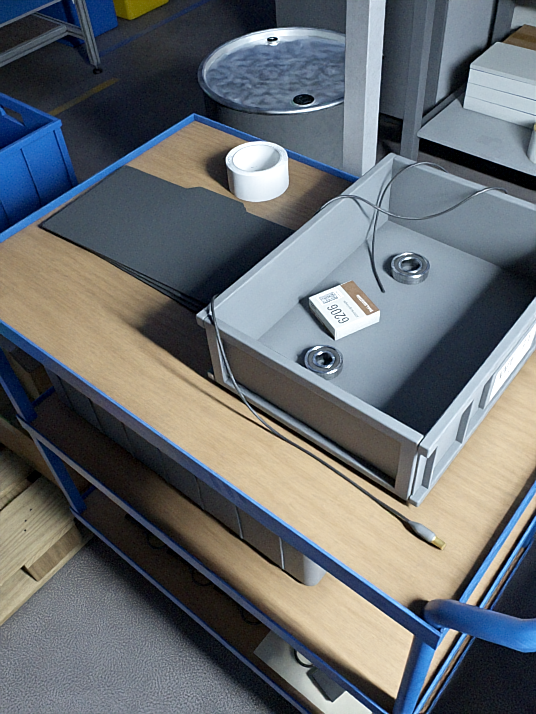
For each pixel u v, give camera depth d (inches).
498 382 29.41
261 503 28.68
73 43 142.24
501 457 29.45
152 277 38.02
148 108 123.58
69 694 57.49
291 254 33.03
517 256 35.57
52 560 63.50
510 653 57.52
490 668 56.82
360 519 27.90
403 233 39.12
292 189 43.61
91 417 47.60
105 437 48.42
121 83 130.72
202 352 34.64
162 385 33.34
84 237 40.82
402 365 32.53
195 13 150.74
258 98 66.27
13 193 60.76
